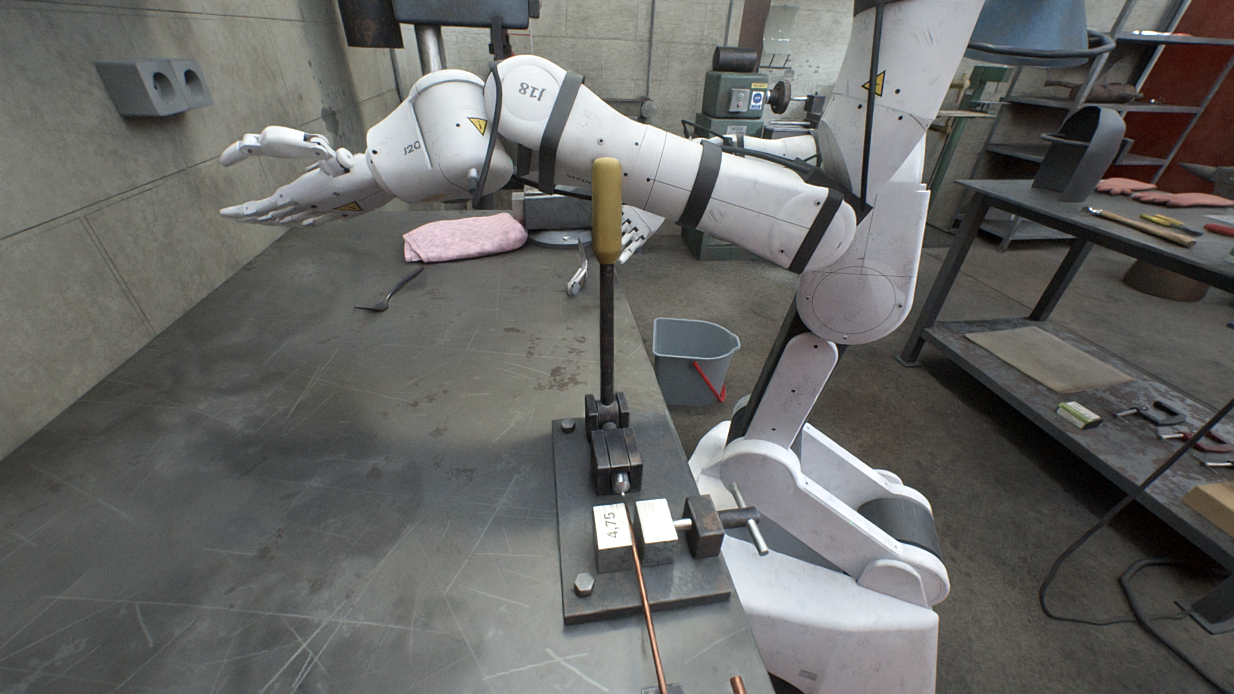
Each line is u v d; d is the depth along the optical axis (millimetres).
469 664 331
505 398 576
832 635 873
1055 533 1487
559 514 422
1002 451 1790
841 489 1062
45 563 380
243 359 622
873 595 912
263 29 995
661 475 465
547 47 2867
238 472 465
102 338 593
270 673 321
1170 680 1143
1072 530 1499
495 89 410
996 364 1915
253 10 963
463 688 318
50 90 547
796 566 957
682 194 453
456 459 490
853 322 690
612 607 354
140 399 549
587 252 983
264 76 989
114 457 475
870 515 1005
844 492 1063
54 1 557
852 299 674
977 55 1036
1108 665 1166
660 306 2673
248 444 496
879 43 369
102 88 613
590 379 615
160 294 687
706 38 2984
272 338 667
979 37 1037
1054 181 1785
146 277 664
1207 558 1432
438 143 418
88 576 372
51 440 490
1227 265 1177
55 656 325
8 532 401
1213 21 3474
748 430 906
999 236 3967
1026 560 1403
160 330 683
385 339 676
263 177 963
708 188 447
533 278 866
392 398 567
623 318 754
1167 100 3767
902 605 897
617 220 407
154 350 631
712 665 336
